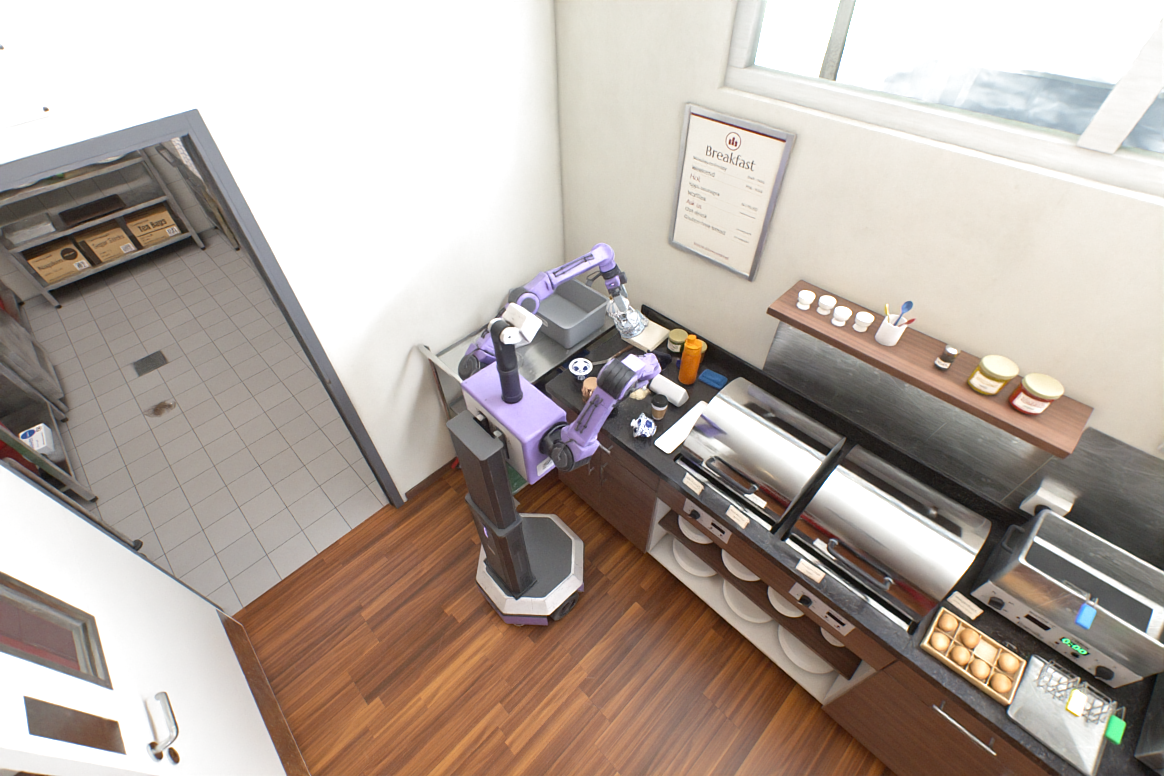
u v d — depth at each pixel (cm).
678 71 172.1
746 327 210.3
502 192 224.1
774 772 203.3
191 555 276.9
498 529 187.6
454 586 258.9
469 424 162.7
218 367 374.9
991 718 137.3
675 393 210.5
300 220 171.6
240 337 396.3
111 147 129.5
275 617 252.8
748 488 177.9
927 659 147.3
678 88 175.4
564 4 190.6
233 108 143.2
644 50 177.0
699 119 175.1
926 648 147.9
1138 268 117.0
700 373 225.9
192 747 145.2
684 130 180.7
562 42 200.6
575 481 270.0
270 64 143.8
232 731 172.6
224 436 331.2
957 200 135.0
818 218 164.4
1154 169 109.6
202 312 419.6
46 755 99.1
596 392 141.7
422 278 218.8
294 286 182.0
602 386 140.1
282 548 277.2
